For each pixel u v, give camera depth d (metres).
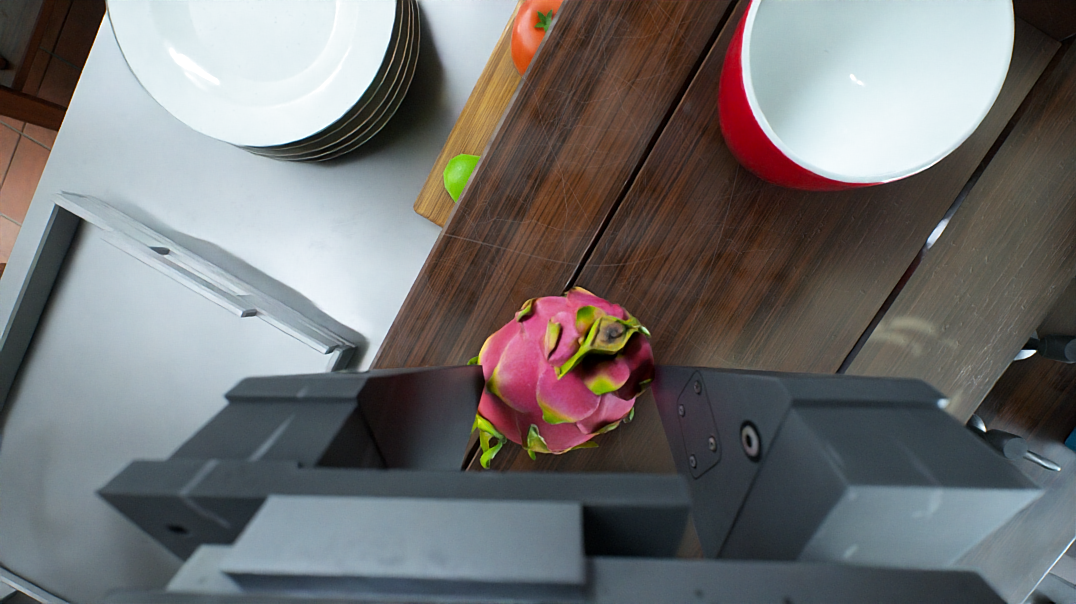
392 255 0.355
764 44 0.178
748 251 0.207
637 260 0.210
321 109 0.280
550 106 0.203
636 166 0.205
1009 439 0.233
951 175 0.199
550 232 0.210
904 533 0.052
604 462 0.222
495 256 0.212
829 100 0.188
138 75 0.281
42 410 0.376
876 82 0.176
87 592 0.395
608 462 0.222
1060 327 0.350
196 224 0.358
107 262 0.358
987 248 0.203
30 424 0.378
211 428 0.058
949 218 0.202
